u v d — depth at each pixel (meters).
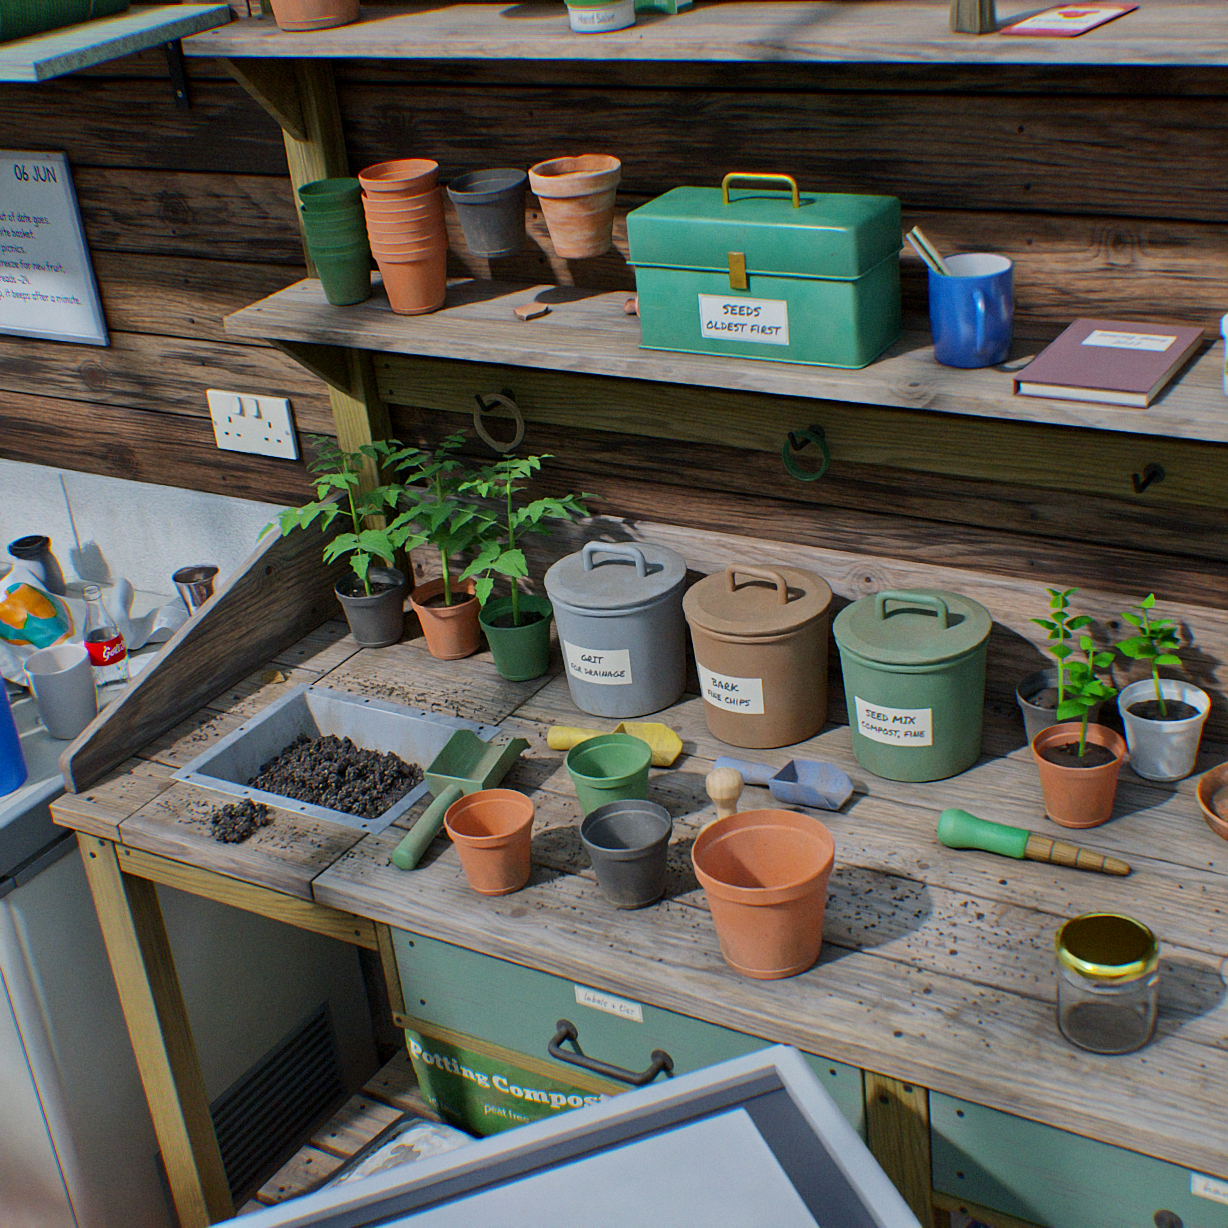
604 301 2.199
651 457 2.334
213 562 2.854
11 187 2.726
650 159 2.154
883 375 1.887
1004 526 2.115
